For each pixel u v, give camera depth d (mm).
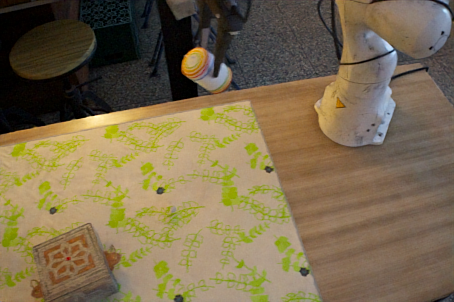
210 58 584
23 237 754
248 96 980
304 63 2174
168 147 887
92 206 797
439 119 926
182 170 848
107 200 806
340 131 864
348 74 758
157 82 2101
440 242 729
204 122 930
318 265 713
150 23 2438
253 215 780
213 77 593
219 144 889
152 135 909
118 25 2012
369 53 714
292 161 858
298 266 712
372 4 622
